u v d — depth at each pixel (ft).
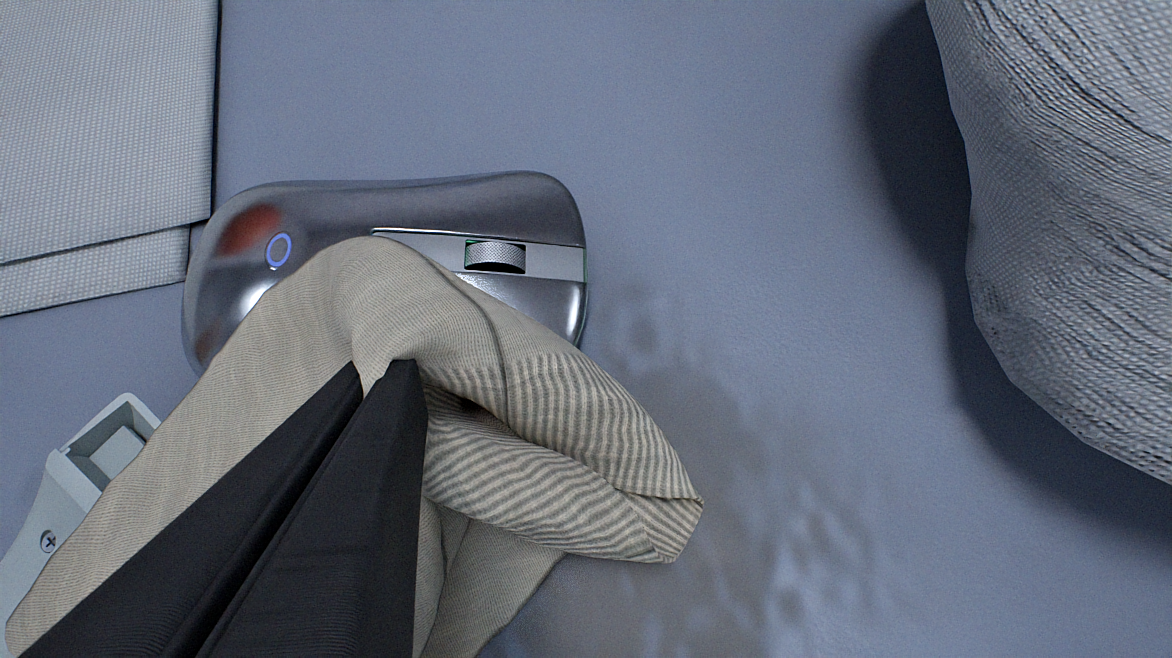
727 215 0.588
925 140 0.603
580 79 0.658
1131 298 0.376
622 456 0.423
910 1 0.666
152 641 0.176
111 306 0.597
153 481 0.436
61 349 0.584
